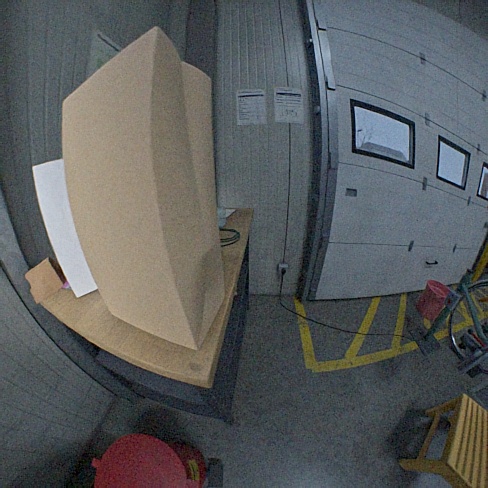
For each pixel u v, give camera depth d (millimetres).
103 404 422
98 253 154
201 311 186
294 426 476
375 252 1123
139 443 205
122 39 326
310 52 605
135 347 168
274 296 1486
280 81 784
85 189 122
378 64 492
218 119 957
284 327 1139
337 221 1075
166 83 82
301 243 1266
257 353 943
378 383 565
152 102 78
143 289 153
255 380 763
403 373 546
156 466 154
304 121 895
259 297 1482
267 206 1184
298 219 1193
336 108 752
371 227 1048
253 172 1094
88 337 170
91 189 120
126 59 61
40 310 238
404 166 803
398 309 1079
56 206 169
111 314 215
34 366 195
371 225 1043
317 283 1304
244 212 916
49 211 161
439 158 661
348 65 570
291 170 1055
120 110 83
